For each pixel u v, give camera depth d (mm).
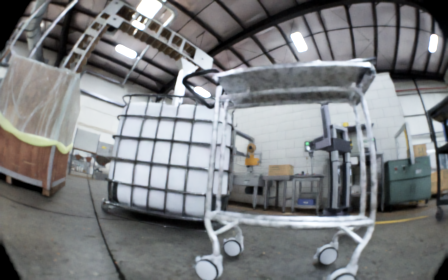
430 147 4079
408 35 2903
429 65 3120
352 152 2423
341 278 320
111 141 9574
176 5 5436
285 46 7909
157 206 1241
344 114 2641
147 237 860
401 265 268
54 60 5463
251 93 741
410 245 370
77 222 685
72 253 359
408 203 1421
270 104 815
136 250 639
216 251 532
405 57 4399
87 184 2516
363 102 521
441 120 483
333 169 1712
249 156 3609
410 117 5404
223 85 784
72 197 1202
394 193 1319
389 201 1355
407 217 859
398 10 2123
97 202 1392
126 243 684
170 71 10384
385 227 850
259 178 2747
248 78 710
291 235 1145
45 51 4555
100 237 634
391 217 1079
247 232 1261
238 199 3879
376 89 2184
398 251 396
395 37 3775
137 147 1275
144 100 11815
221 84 776
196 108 1414
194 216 1298
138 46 7649
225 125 886
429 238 270
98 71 8591
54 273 179
